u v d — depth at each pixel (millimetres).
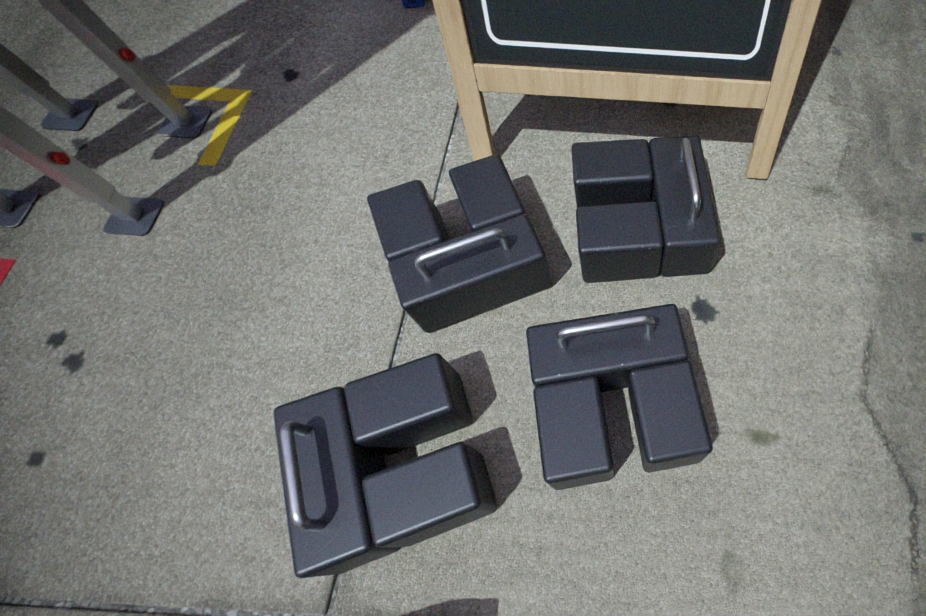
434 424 562
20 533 560
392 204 643
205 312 670
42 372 632
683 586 556
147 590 541
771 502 594
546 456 524
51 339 649
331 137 794
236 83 833
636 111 832
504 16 612
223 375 637
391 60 864
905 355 672
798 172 791
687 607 548
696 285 706
